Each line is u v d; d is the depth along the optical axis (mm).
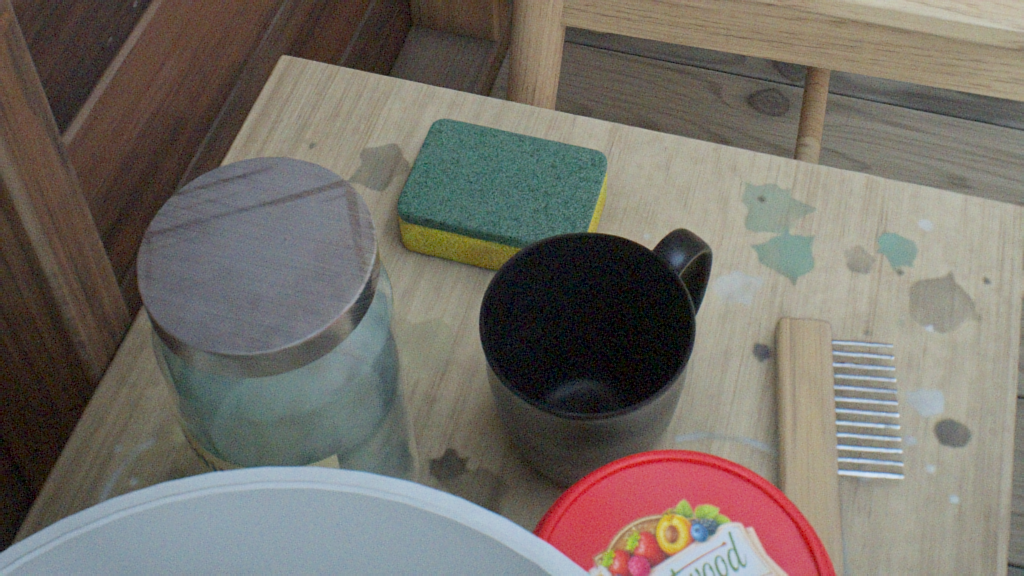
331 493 368
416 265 707
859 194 735
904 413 645
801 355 652
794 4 807
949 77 833
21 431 736
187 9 886
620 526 492
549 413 544
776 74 1369
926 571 591
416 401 653
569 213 689
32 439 739
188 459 633
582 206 692
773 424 642
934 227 720
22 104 560
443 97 788
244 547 387
